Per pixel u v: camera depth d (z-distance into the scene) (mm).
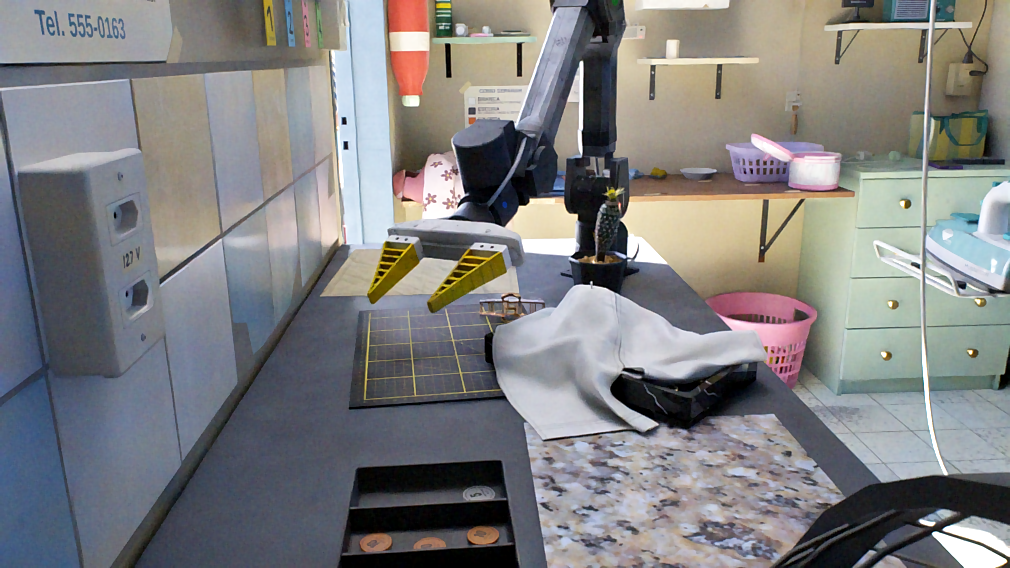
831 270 2838
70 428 445
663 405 713
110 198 424
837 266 2791
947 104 2975
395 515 496
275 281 927
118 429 506
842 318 2763
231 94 769
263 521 576
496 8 2801
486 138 852
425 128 2902
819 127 2972
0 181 384
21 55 409
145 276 467
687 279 3108
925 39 2900
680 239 3062
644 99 2912
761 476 626
